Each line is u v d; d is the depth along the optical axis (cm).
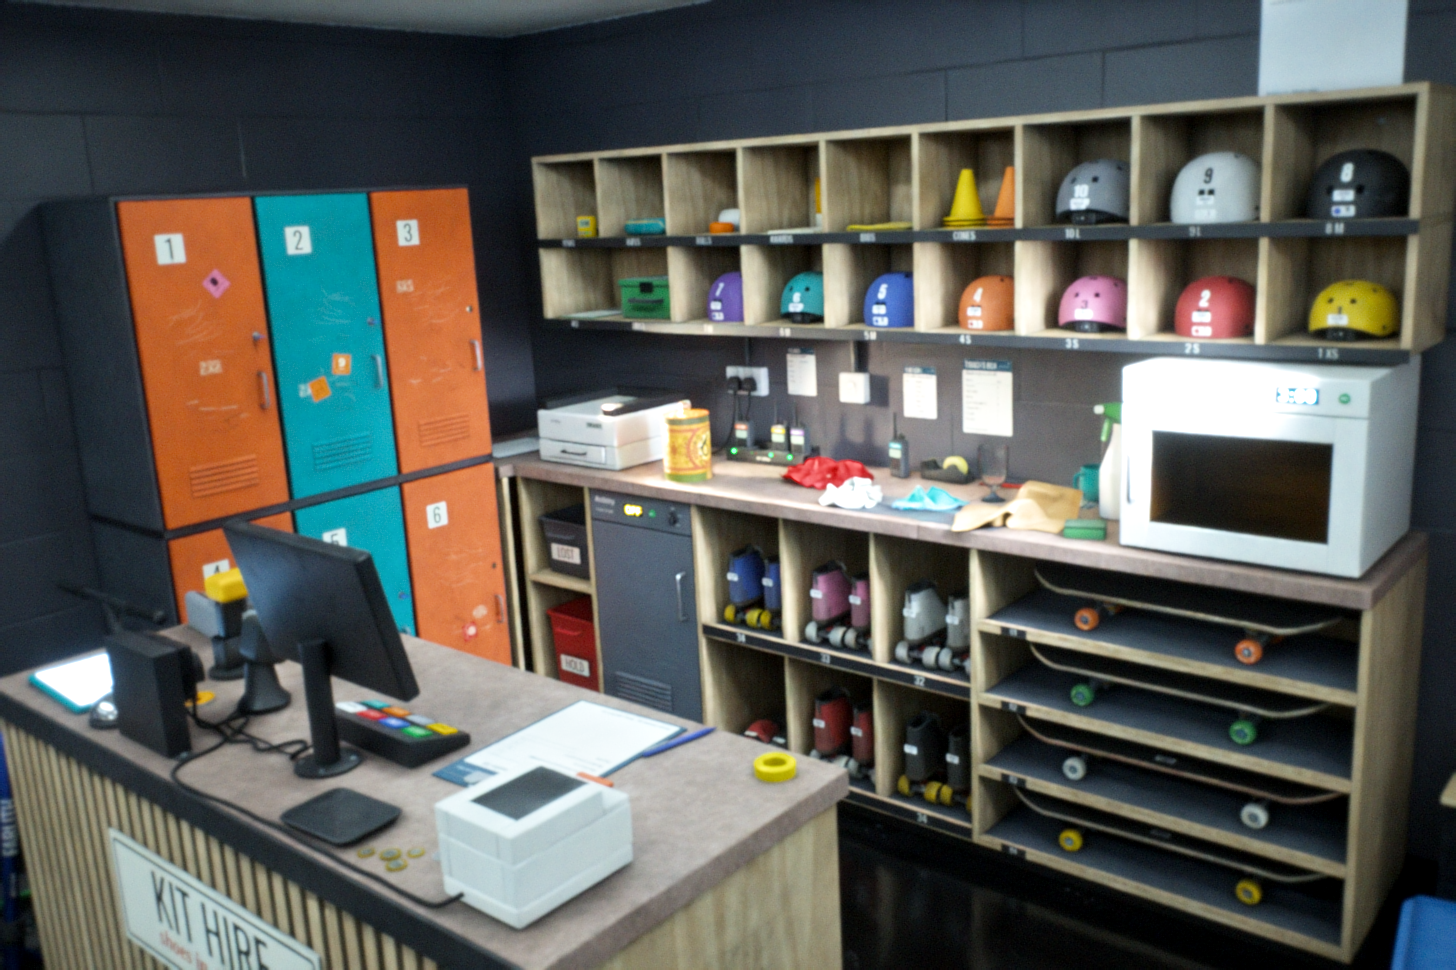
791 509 342.5
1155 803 298.7
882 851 336.7
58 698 221.0
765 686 402.7
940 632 339.8
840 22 361.3
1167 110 275.9
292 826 170.7
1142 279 290.5
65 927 234.2
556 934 144.1
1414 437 281.4
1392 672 272.7
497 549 414.2
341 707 203.1
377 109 414.0
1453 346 278.0
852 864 331.0
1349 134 281.8
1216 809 294.4
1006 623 311.3
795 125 378.3
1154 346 287.8
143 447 325.0
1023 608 321.5
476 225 449.8
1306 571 264.9
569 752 190.4
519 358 471.4
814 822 177.8
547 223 413.6
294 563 182.1
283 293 346.2
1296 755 276.7
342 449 365.2
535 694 214.6
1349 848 264.7
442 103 433.3
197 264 326.7
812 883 179.0
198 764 193.8
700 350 420.8
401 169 423.5
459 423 396.8
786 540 351.6
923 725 339.8
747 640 364.4
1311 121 282.3
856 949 294.1
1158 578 331.7
